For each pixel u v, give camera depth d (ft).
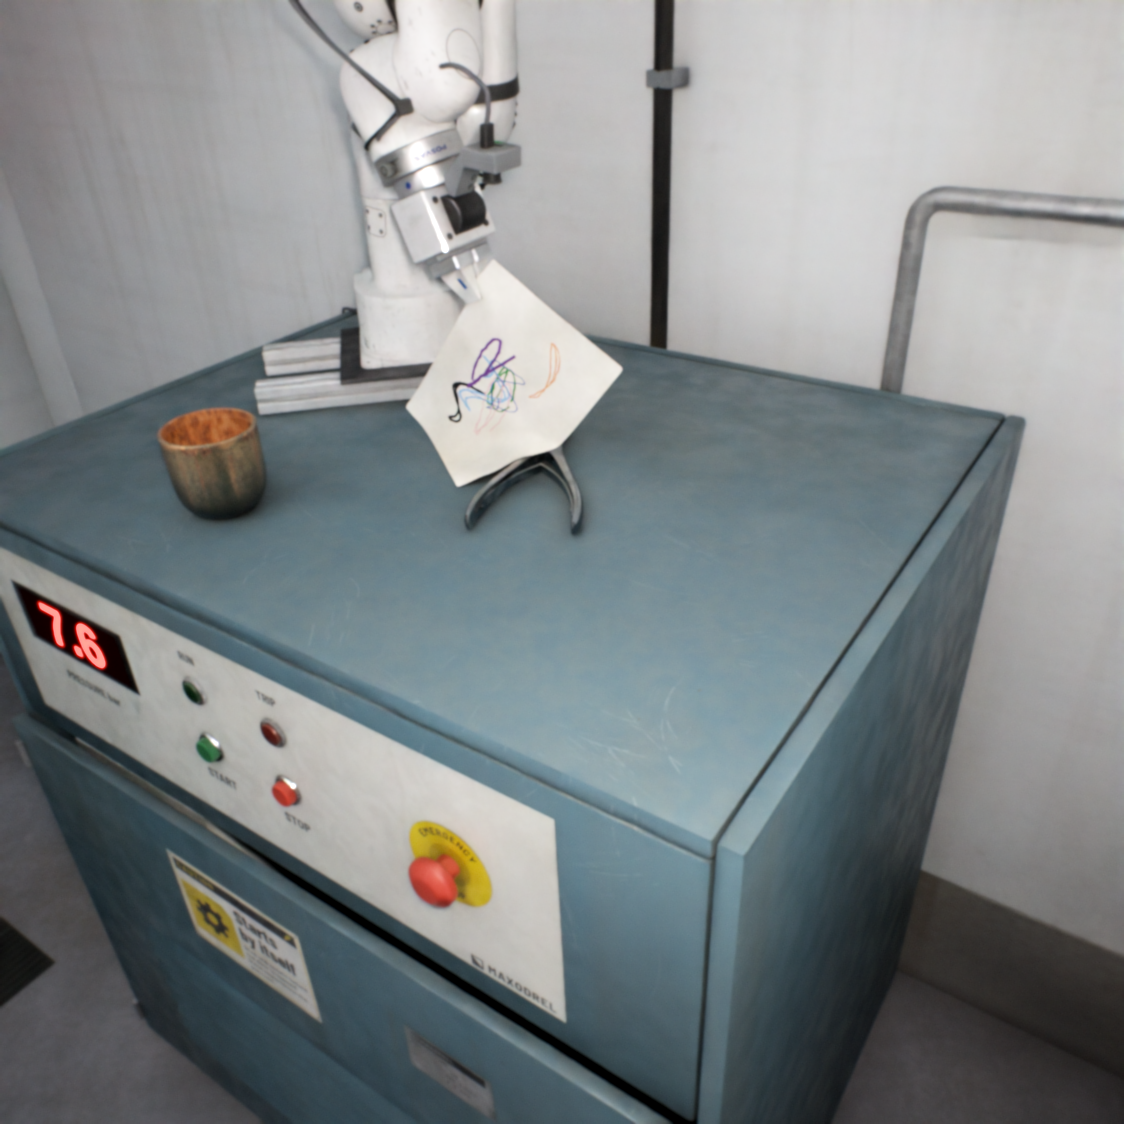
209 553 2.724
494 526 2.792
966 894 4.659
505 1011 4.350
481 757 2.097
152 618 2.701
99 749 3.454
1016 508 3.662
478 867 2.307
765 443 3.184
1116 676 3.744
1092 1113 4.515
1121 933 4.274
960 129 3.184
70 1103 4.735
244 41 4.765
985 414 3.317
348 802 2.539
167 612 2.631
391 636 2.359
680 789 1.897
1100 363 3.269
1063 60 2.942
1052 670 3.883
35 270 6.866
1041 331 3.327
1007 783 4.249
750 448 3.157
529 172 4.190
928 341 3.560
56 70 5.695
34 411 7.631
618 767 1.954
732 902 1.833
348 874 2.746
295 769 2.627
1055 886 4.358
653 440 3.235
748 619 2.363
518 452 3.067
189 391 3.762
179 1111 4.682
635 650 2.276
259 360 4.025
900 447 3.123
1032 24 2.944
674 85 3.521
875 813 2.881
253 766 2.772
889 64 3.213
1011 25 2.975
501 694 2.160
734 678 2.176
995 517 3.296
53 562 2.913
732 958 1.920
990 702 4.111
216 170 5.311
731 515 2.794
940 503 2.813
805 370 3.888
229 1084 4.369
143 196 5.780
